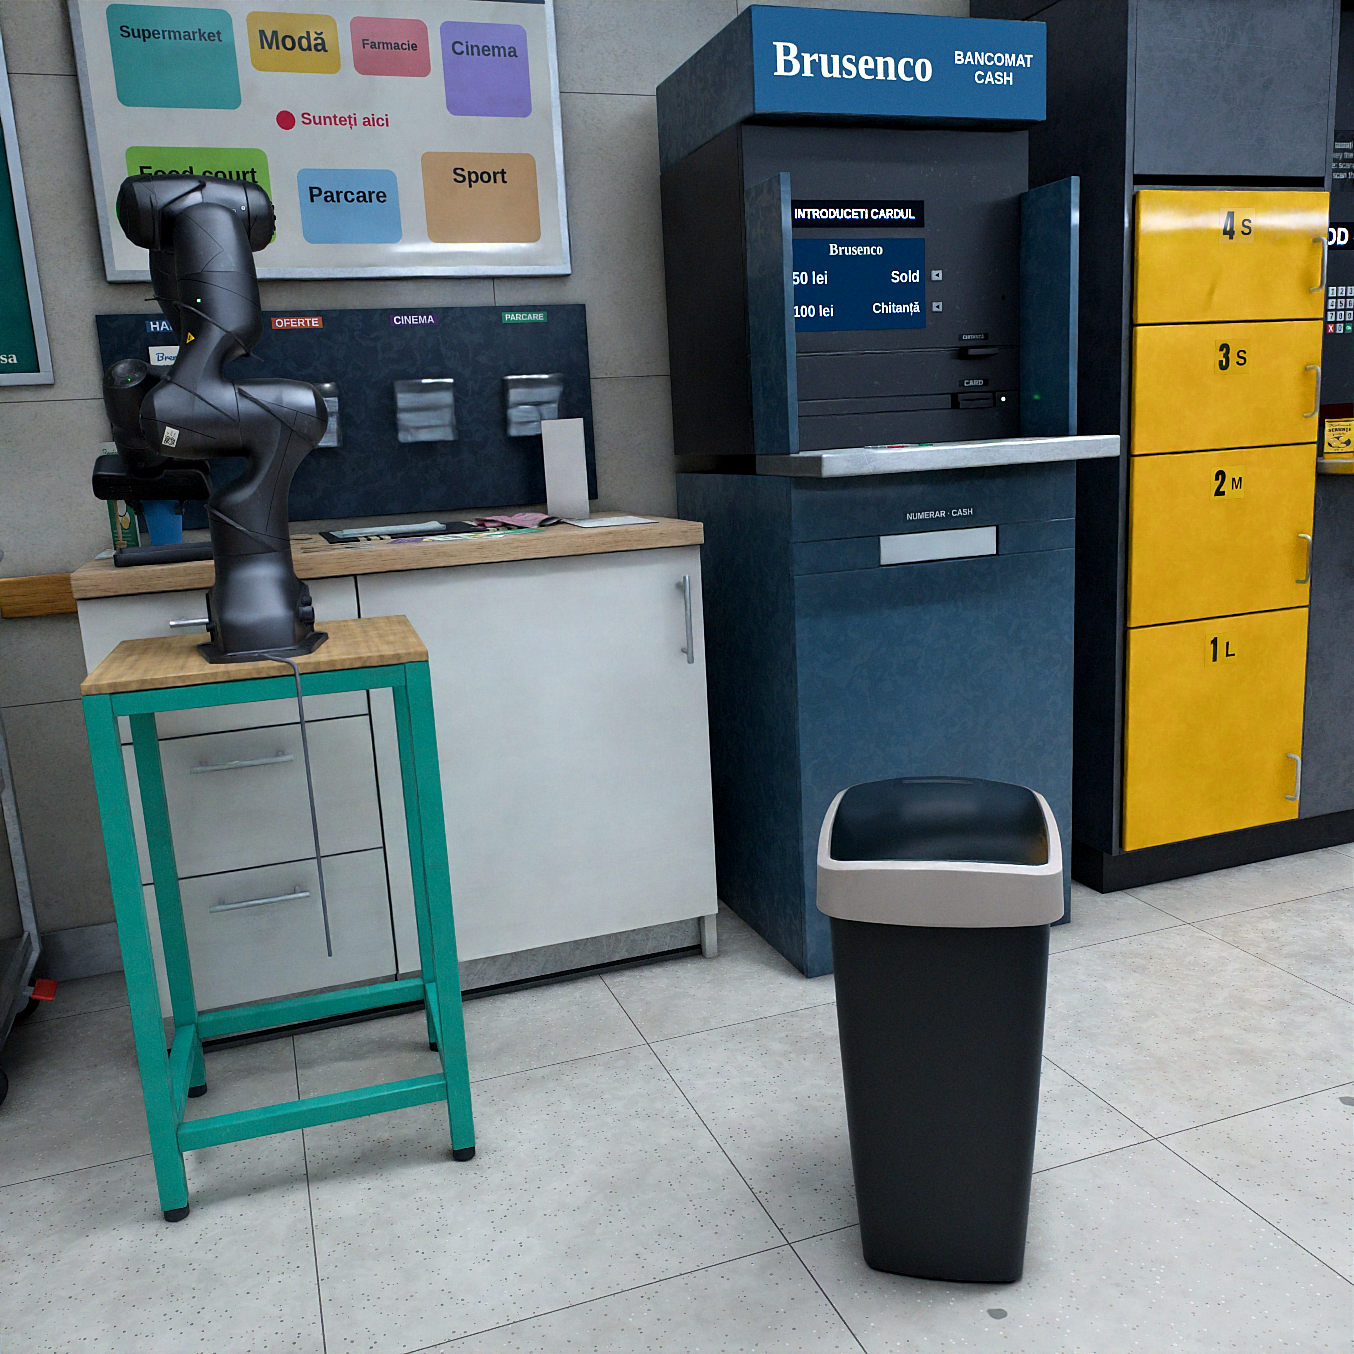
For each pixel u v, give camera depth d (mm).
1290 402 2620
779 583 2311
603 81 2652
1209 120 2453
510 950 2360
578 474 2580
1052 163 2612
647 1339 1475
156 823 1993
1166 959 2406
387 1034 2280
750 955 2532
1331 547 2751
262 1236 1711
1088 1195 1698
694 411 2625
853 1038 1485
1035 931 1404
